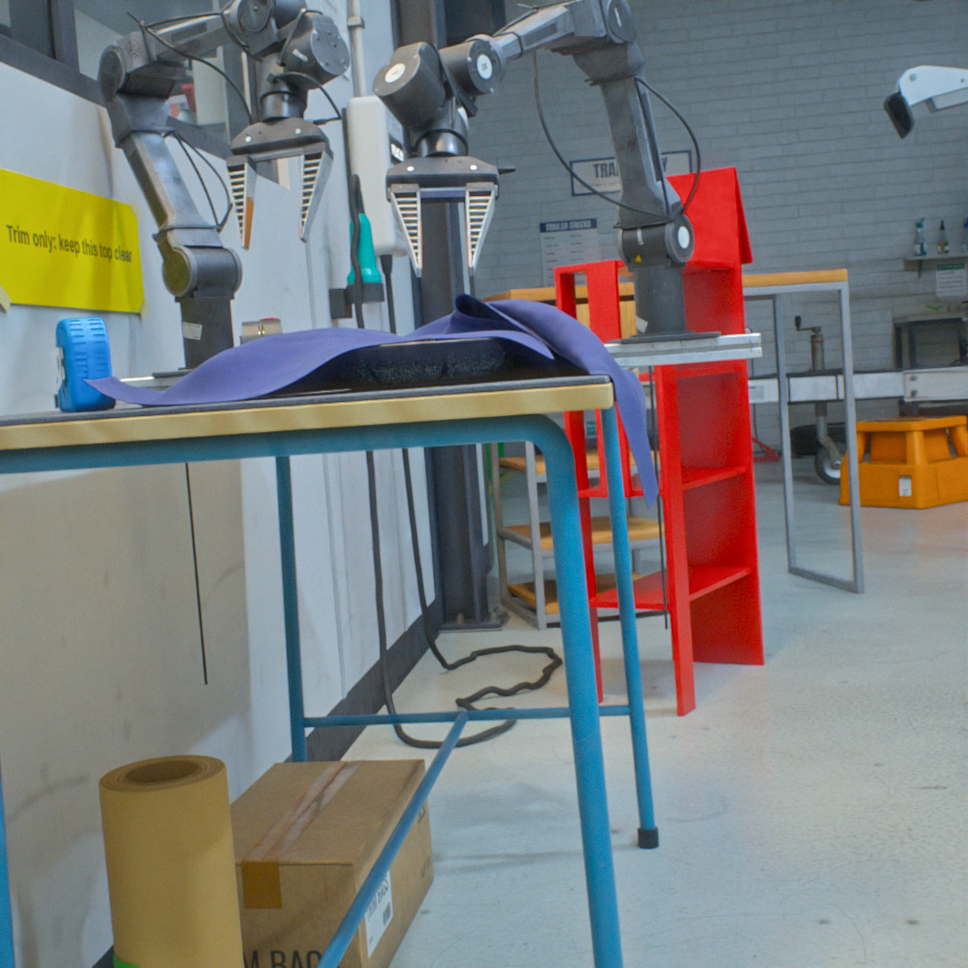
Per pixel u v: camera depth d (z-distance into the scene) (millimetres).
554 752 2724
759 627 3322
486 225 1333
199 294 1706
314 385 1269
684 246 1747
